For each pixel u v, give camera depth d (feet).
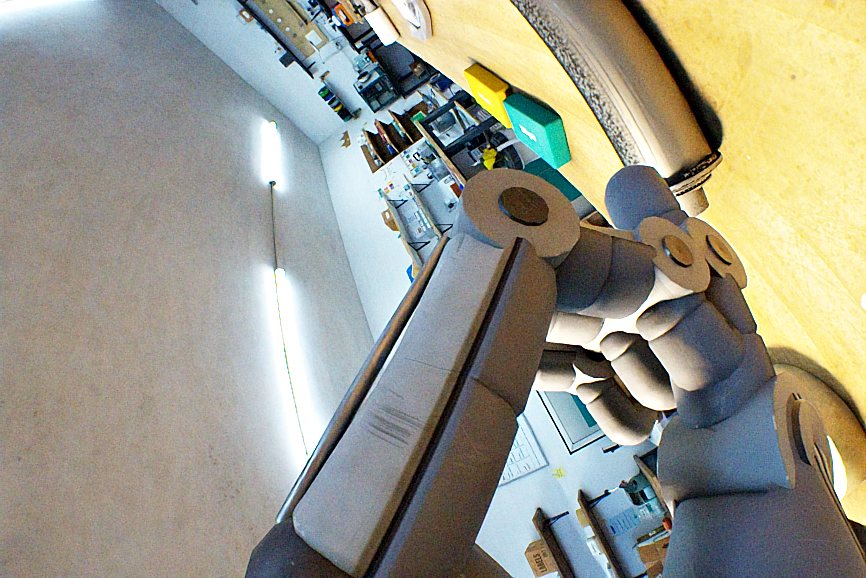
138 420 2.686
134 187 4.092
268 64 11.143
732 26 0.243
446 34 1.340
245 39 9.740
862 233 0.214
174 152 5.451
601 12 0.350
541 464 6.442
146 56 5.396
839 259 0.269
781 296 0.439
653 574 3.339
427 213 9.590
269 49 10.609
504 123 1.344
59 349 2.106
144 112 4.863
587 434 6.125
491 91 1.190
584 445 4.968
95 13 3.736
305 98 13.326
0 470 1.049
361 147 13.688
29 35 2.110
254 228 7.128
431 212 10.382
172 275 4.260
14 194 1.927
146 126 4.819
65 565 1.124
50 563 1.026
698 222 0.166
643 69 0.369
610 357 0.200
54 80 2.659
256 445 4.097
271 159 9.634
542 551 5.140
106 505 1.805
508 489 6.549
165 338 3.637
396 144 12.387
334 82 13.291
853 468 0.270
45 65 2.469
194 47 8.125
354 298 10.090
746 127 0.337
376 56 11.390
